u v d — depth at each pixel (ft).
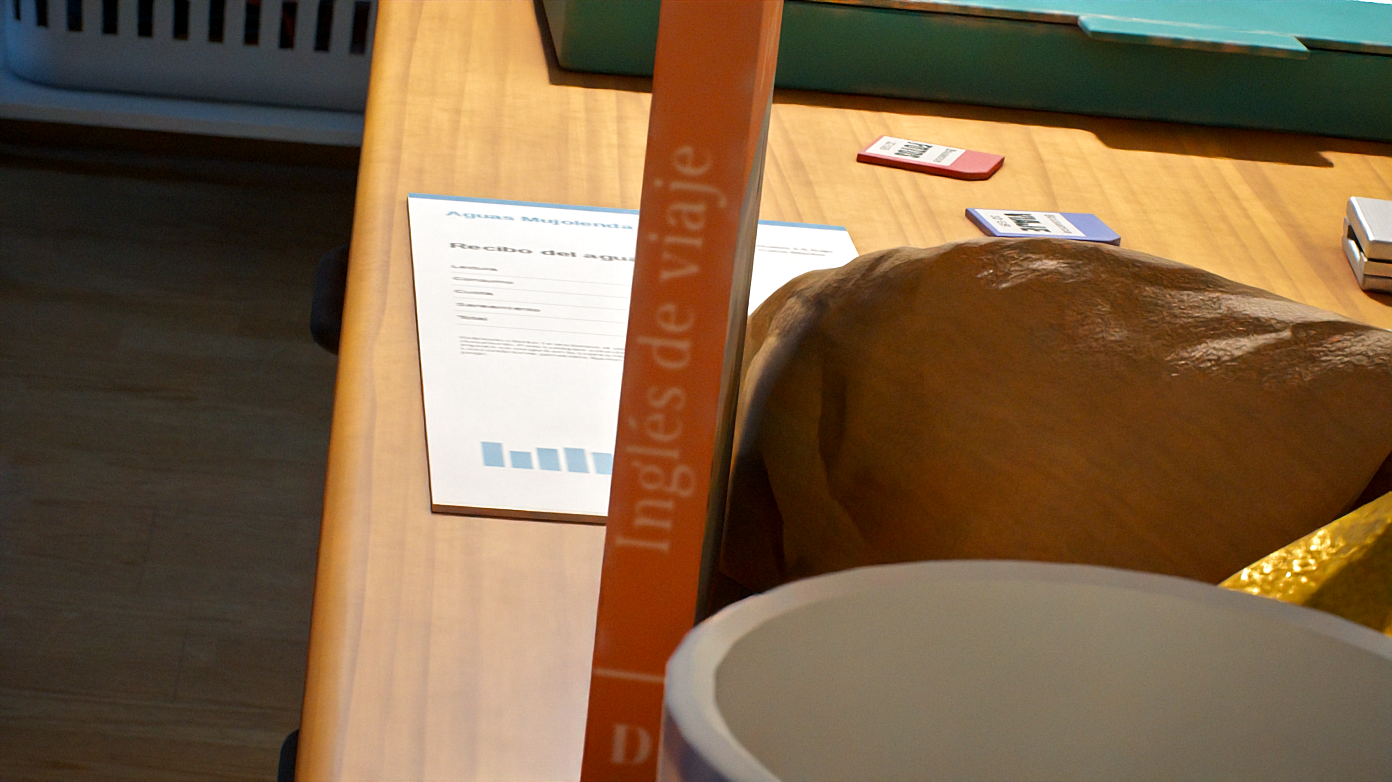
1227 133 3.368
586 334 2.537
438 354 2.459
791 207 2.945
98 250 11.572
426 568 2.099
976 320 1.973
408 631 2.006
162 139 12.721
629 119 3.168
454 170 2.944
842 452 1.999
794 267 2.753
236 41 11.091
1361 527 1.660
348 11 11.073
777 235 2.834
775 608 1.182
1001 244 2.003
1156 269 1.979
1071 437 1.907
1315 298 2.857
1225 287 1.964
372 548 2.120
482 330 2.520
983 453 1.925
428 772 1.831
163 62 11.107
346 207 12.349
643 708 1.812
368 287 2.616
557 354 2.487
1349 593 1.632
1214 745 1.242
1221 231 3.022
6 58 11.441
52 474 9.587
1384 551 1.639
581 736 1.895
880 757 1.234
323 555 2.124
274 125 10.985
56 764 7.872
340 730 1.868
